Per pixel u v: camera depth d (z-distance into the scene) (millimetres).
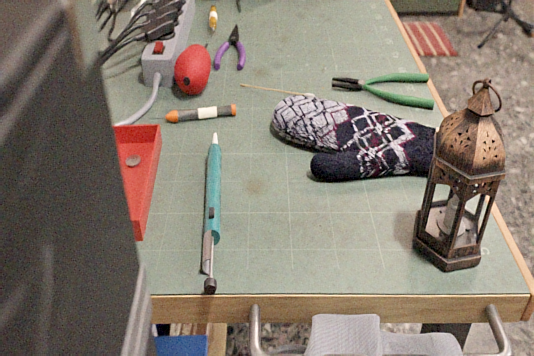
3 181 89
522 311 458
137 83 741
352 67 776
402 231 505
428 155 560
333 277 460
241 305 455
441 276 461
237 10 956
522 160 2152
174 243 494
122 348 167
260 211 528
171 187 560
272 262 474
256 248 488
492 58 2883
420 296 447
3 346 88
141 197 542
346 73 761
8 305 90
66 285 118
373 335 425
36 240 102
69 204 121
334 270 467
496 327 436
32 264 100
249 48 831
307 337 1498
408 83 735
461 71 2765
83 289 130
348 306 455
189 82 677
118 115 674
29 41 102
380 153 561
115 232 160
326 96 710
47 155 109
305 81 744
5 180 90
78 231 127
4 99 90
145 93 719
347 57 802
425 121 658
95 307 139
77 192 127
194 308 457
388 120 609
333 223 514
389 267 469
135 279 186
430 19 3317
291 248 488
